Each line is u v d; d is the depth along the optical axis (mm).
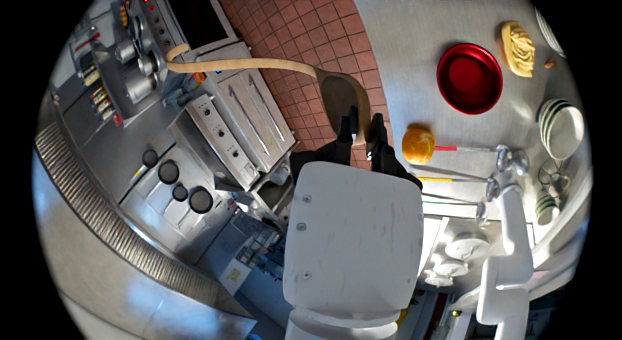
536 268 138
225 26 1054
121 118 810
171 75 933
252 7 1010
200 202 1778
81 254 261
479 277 667
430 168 475
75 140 495
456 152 385
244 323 1225
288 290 84
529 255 154
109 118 818
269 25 1124
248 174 1526
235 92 1281
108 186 883
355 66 1134
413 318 2267
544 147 162
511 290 149
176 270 1361
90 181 646
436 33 218
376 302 77
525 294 105
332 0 788
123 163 1026
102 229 692
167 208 1430
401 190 115
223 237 2063
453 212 530
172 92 1371
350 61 1122
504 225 286
